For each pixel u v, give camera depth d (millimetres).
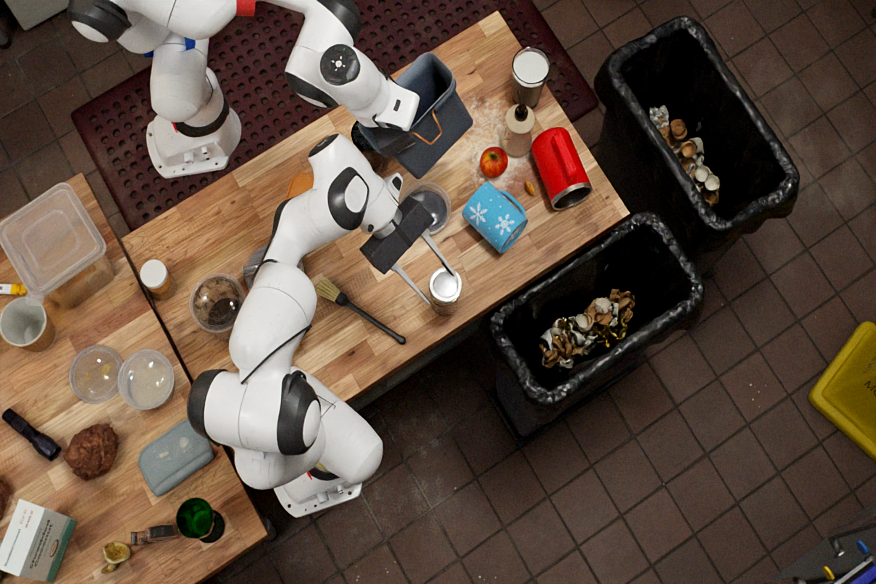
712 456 3278
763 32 3677
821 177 3535
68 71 3608
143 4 1856
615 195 2549
